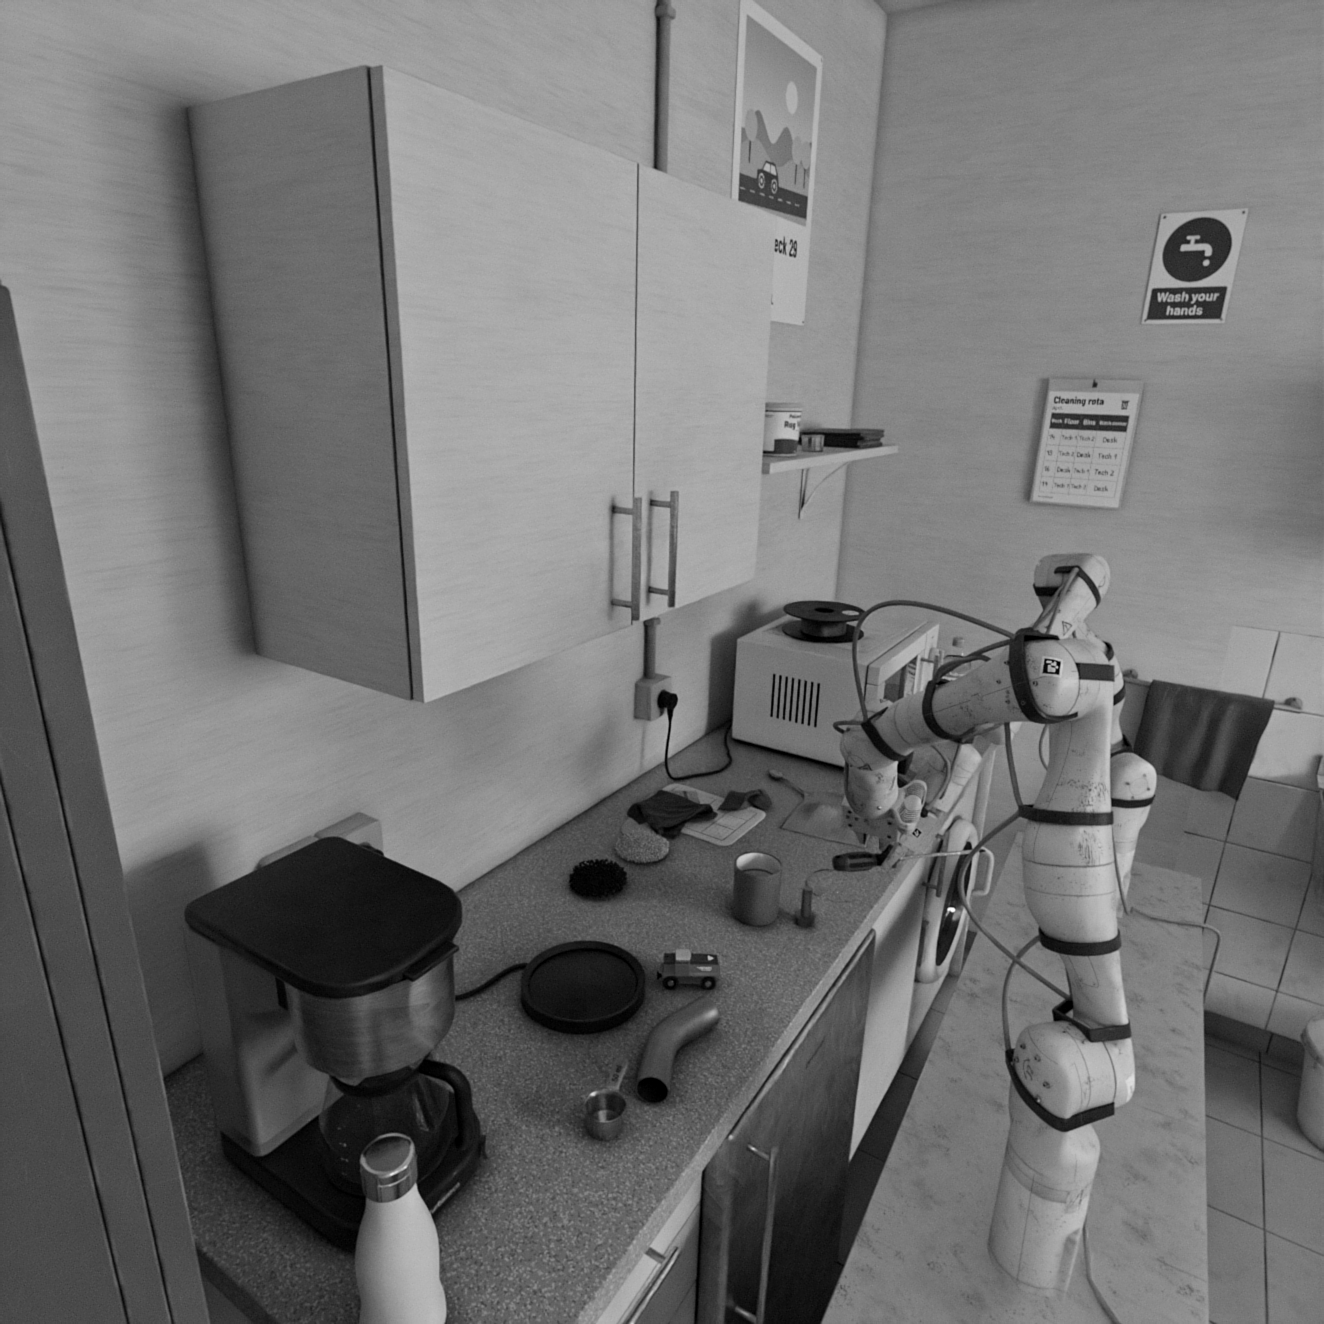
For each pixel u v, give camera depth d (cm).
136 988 51.4
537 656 109.3
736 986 128.7
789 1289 149.2
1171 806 242.4
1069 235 221.5
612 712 182.0
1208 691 224.5
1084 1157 93.3
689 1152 100.8
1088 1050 91.3
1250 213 201.3
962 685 101.3
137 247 89.4
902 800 132.0
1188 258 209.4
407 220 80.8
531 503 102.9
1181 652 231.5
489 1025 119.7
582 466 109.7
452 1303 83.8
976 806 255.4
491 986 127.4
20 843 44.7
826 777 197.9
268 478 98.9
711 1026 118.4
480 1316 82.7
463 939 137.8
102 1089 50.8
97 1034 50.0
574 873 152.8
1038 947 161.2
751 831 173.3
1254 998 243.4
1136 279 216.2
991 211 229.5
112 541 92.7
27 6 78.1
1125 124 209.6
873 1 222.6
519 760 158.7
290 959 80.9
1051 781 96.2
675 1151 100.9
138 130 87.5
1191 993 149.9
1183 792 239.9
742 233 131.8
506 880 154.2
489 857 156.6
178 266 93.1
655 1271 107.0
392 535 90.0
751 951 136.7
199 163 91.7
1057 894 91.7
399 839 136.8
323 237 84.6
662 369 120.6
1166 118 205.2
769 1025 121.1
